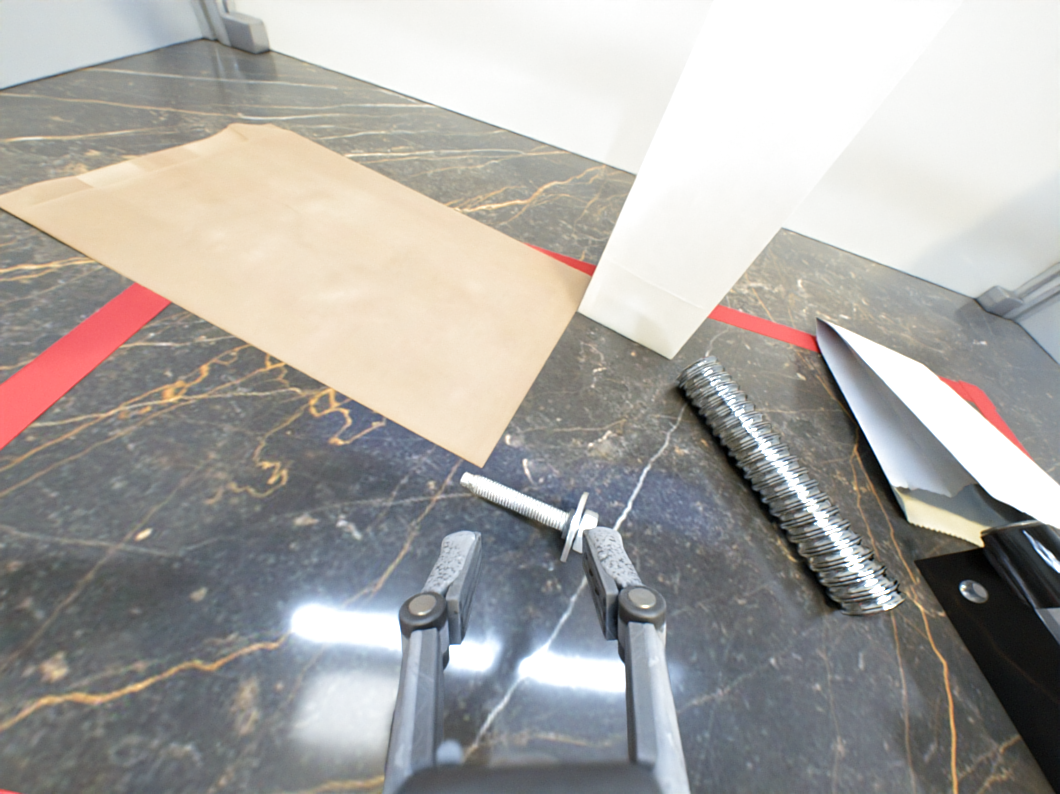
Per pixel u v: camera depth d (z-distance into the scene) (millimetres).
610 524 182
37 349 163
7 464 136
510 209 336
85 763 101
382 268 241
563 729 132
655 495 198
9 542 124
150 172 246
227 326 193
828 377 305
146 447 151
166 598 126
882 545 216
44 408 150
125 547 131
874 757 150
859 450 261
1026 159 383
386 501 163
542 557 165
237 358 185
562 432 207
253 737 112
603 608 98
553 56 384
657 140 182
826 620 180
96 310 181
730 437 212
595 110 415
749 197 177
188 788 103
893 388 250
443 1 363
